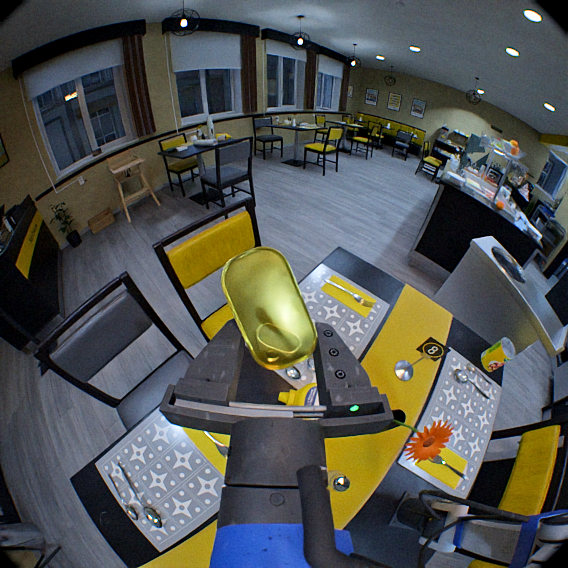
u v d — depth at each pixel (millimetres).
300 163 3575
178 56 1675
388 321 569
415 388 434
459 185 1155
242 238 871
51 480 456
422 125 4613
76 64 774
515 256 952
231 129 3289
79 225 2176
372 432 117
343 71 4054
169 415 106
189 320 1421
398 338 531
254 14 1395
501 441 686
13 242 783
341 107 4953
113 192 2386
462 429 335
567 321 843
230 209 773
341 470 326
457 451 300
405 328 551
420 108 4253
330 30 1903
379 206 2568
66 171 1696
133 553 134
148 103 1893
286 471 71
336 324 562
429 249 1552
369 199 2690
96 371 528
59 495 408
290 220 2240
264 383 463
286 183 2929
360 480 306
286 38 2320
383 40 1833
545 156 1983
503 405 859
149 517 215
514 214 992
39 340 1035
